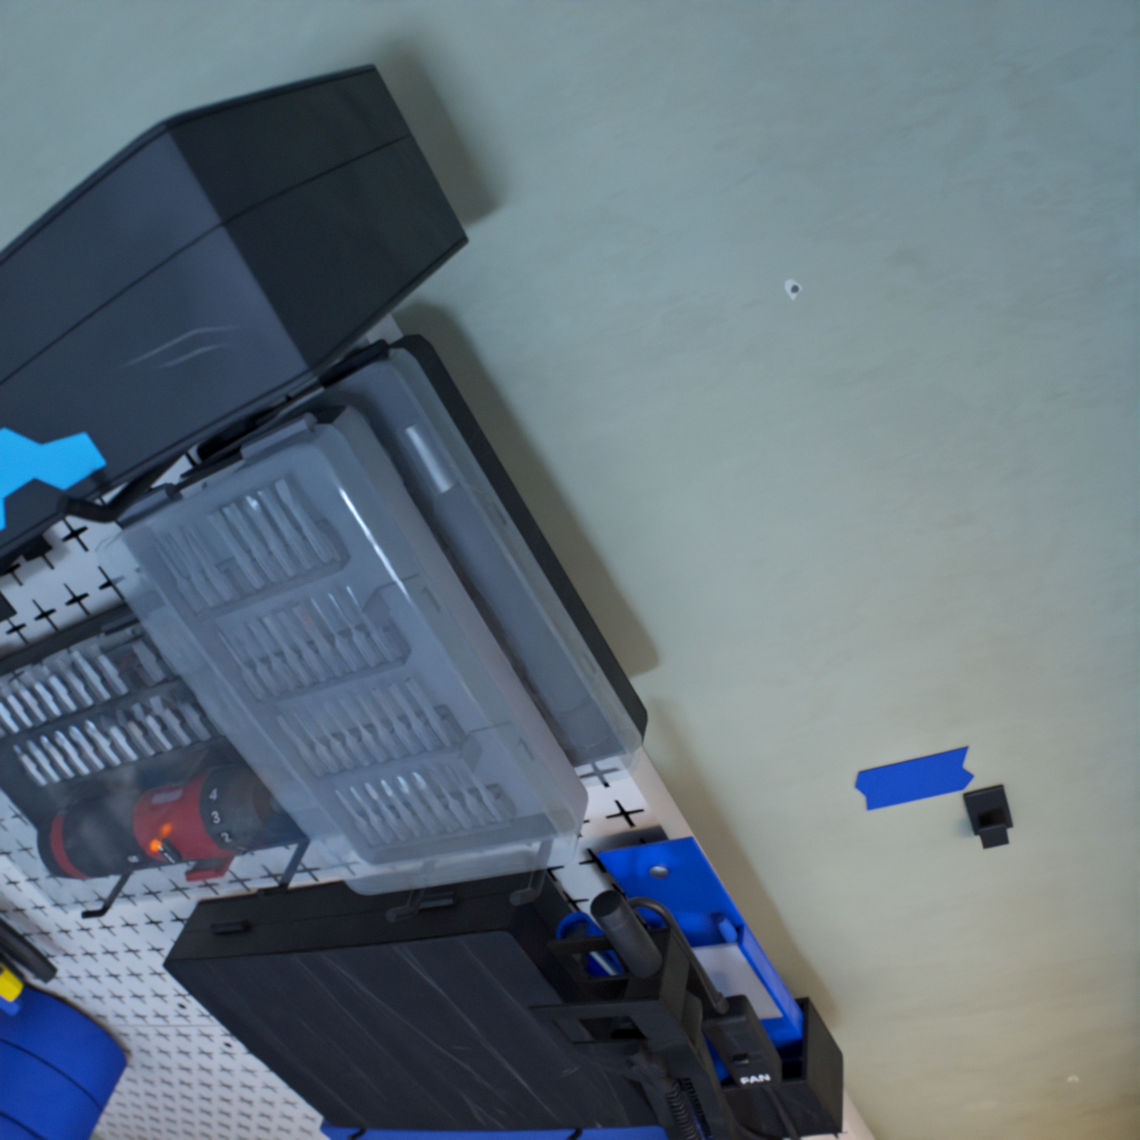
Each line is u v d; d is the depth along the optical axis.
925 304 0.271
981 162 0.243
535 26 0.241
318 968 0.426
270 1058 0.498
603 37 0.241
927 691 0.357
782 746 0.385
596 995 0.362
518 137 0.262
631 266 0.280
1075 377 0.274
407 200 0.220
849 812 0.402
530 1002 0.406
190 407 0.176
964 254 0.259
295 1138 0.721
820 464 0.309
